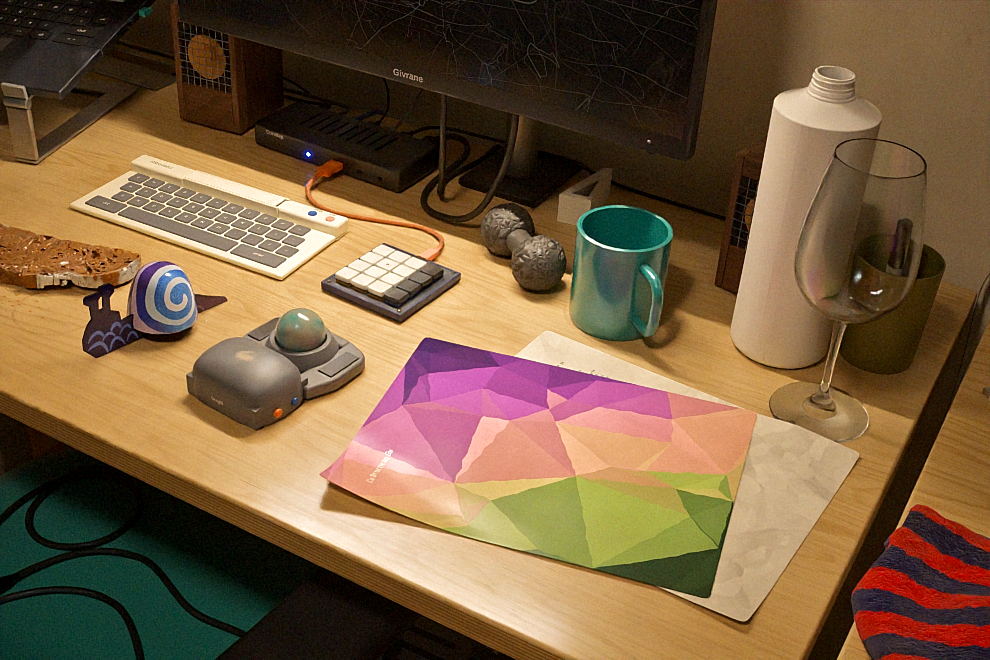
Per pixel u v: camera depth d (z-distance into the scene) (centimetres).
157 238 115.7
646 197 127.6
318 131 130.1
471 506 86.8
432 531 84.7
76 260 109.0
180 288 100.1
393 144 128.3
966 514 85.8
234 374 92.8
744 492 89.6
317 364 97.8
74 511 121.8
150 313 99.5
